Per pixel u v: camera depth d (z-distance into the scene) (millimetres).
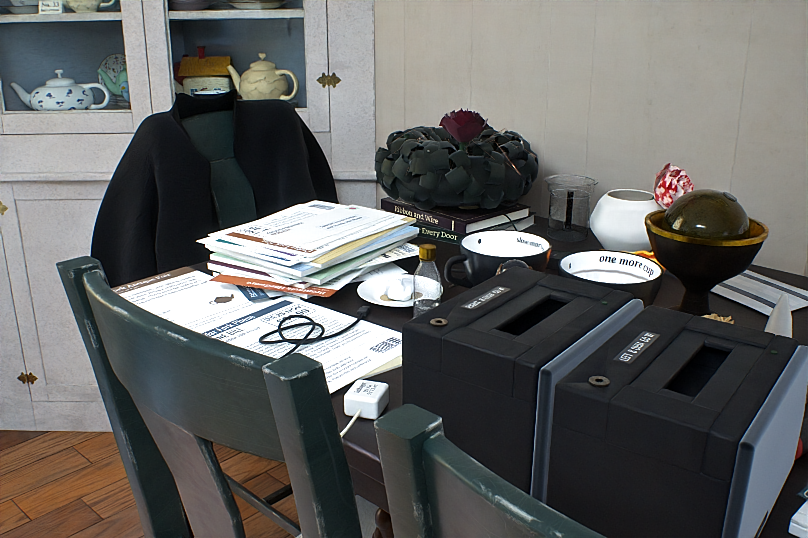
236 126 1769
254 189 1824
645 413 602
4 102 2129
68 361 2261
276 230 1358
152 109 2013
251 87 2044
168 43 1962
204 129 1723
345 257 1283
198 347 621
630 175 1569
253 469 2154
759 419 596
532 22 1632
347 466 635
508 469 726
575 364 713
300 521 649
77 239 2135
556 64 1619
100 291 725
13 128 2025
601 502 649
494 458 733
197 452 701
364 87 1982
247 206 1813
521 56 1672
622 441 621
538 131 1690
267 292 1265
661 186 1385
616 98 1547
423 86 1877
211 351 615
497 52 1710
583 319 769
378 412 908
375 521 1117
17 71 2136
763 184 1394
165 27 1938
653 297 1064
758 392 628
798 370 677
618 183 1592
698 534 602
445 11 1777
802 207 1357
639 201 1420
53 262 2158
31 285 2182
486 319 777
